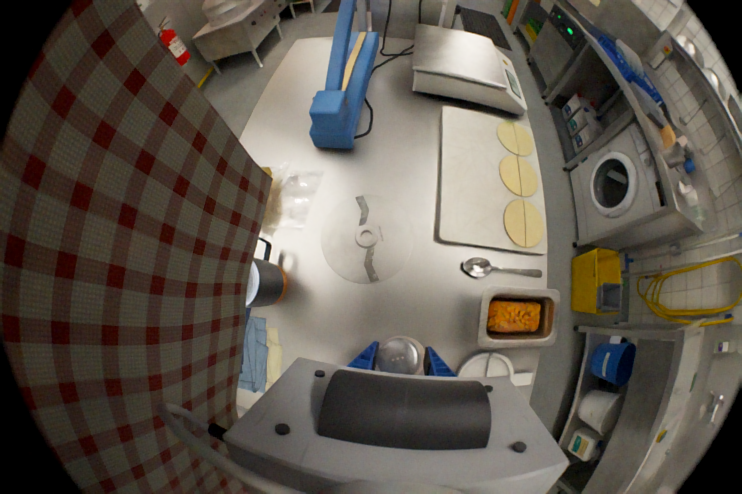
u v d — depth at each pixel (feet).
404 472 0.178
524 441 0.202
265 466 0.172
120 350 0.209
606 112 4.428
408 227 1.428
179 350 0.374
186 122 0.341
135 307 0.263
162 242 0.345
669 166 1.653
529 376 1.184
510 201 1.425
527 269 1.369
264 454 0.175
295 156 1.573
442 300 1.350
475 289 1.361
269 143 1.607
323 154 1.571
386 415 0.242
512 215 1.392
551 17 3.550
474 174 1.467
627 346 2.678
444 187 1.445
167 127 0.299
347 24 1.087
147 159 0.278
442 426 0.227
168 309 0.356
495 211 1.409
